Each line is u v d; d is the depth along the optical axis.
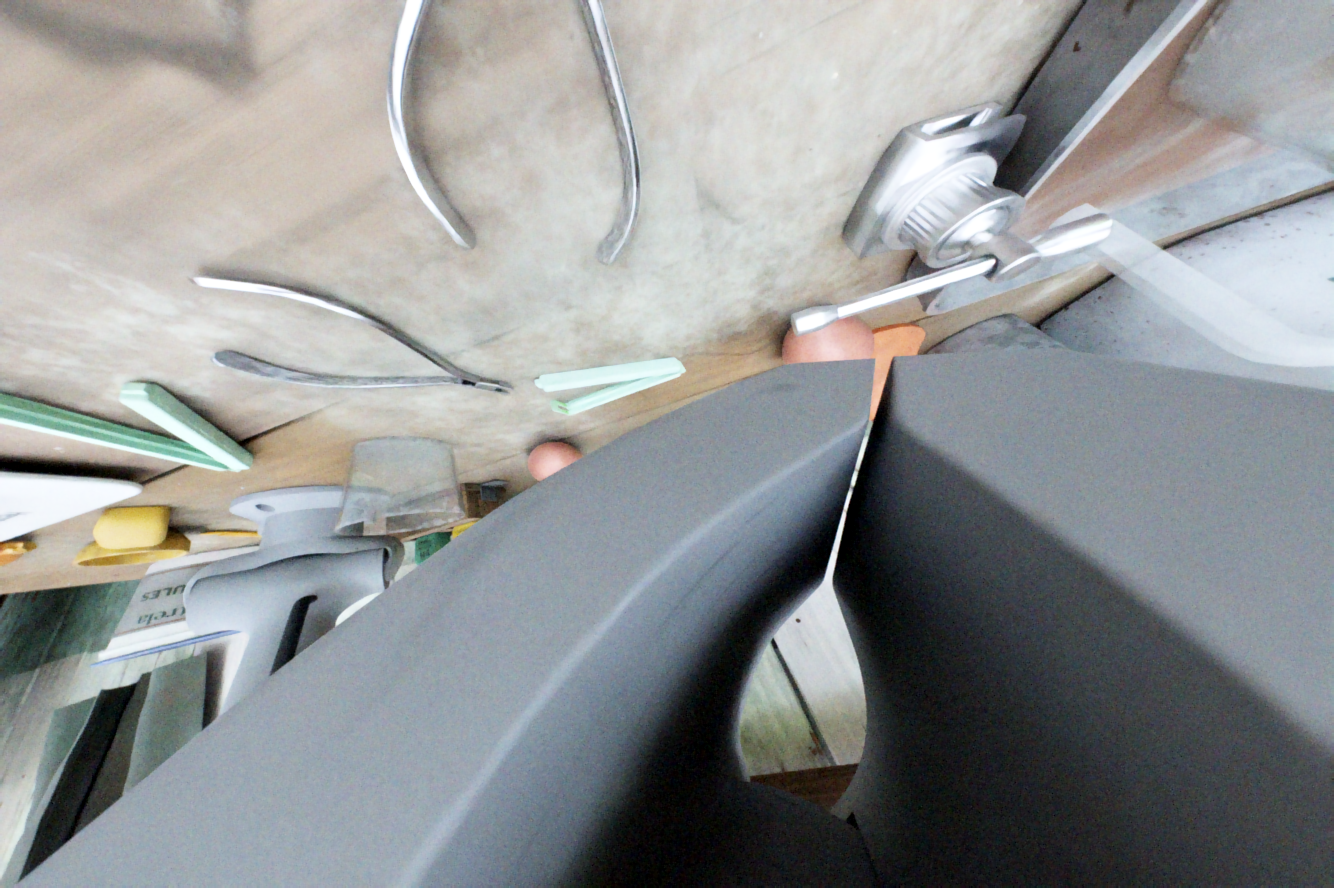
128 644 0.311
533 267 0.126
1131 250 0.239
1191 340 0.246
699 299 0.168
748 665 0.054
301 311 0.120
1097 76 0.090
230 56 0.064
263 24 0.062
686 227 0.126
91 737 0.471
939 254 0.120
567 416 0.265
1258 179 0.165
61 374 0.120
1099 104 0.091
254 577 0.235
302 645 0.218
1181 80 0.118
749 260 0.151
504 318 0.147
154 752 0.451
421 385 0.170
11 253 0.084
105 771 0.455
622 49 0.077
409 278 0.118
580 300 0.148
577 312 0.155
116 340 0.113
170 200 0.082
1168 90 0.120
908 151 0.109
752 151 0.106
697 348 0.216
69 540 0.254
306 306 0.119
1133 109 0.124
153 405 0.131
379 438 0.224
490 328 0.151
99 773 0.454
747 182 0.115
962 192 0.107
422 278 0.119
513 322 0.151
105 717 0.489
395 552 0.296
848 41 0.086
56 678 0.639
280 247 0.098
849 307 0.123
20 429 0.139
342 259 0.106
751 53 0.083
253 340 0.126
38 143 0.069
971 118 0.109
